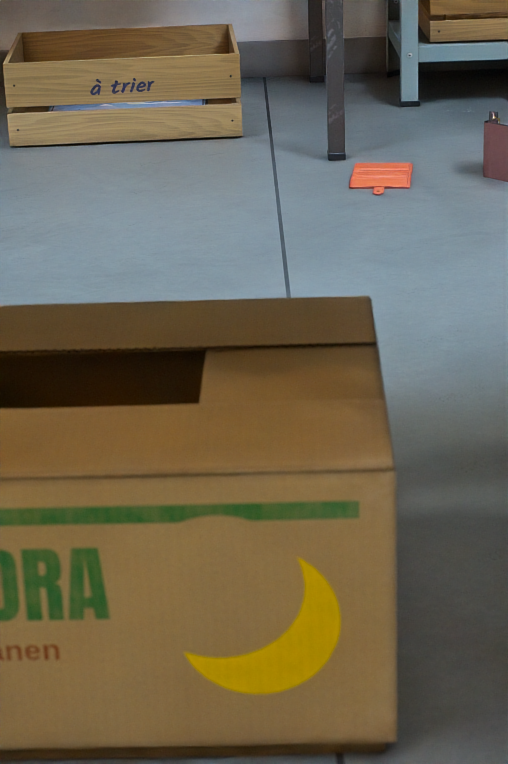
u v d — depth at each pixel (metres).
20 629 1.249
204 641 1.249
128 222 2.721
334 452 1.223
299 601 1.236
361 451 1.223
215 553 1.223
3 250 2.596
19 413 1.316
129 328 1.494
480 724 1.324
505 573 1.557
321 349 1.439
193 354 1.574
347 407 1.302
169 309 1.540
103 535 1.220
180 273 2.455
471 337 2.157
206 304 1.549
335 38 2.985
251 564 1.226
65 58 3.532
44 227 2.710
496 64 3.814
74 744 1.283
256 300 1.555
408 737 1.310
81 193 2.904
